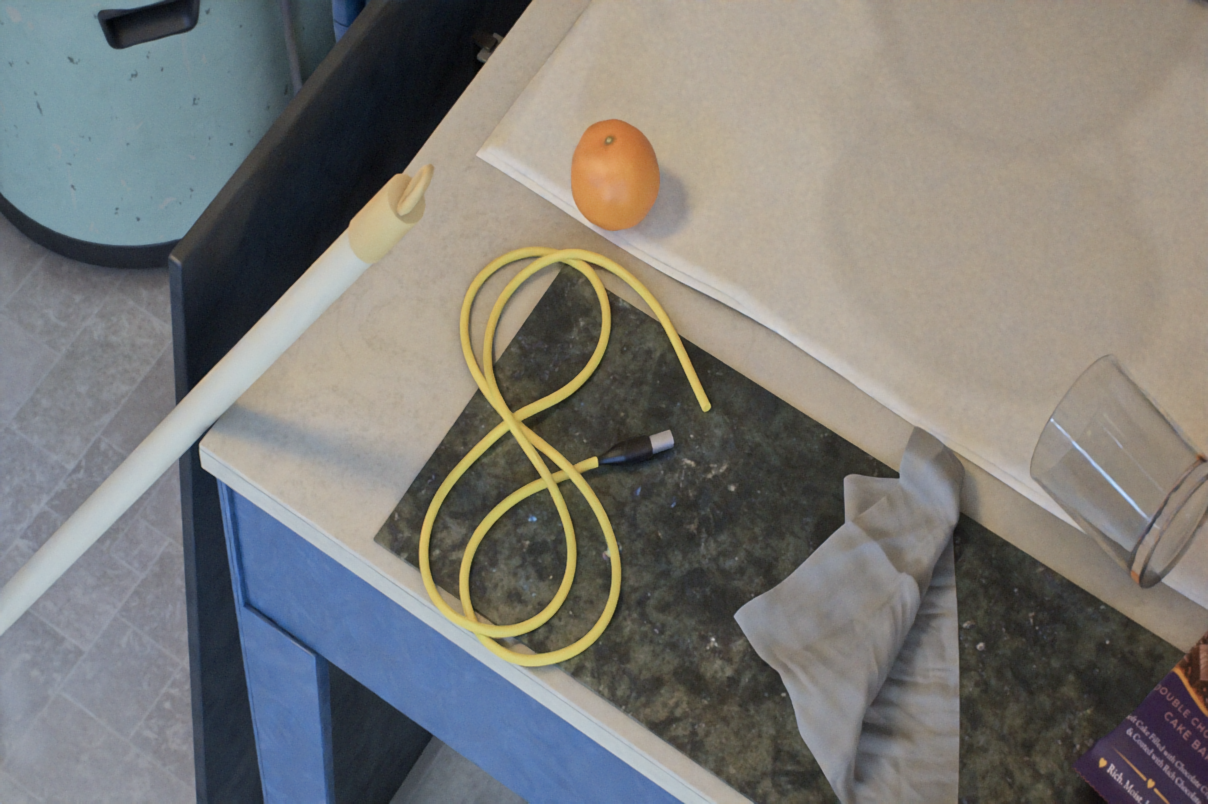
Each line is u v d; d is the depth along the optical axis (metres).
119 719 2.729
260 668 1.949
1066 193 1.872
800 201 1.866
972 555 1.722
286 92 2.962
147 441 1.826
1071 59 1.931
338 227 1.957
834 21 1.950
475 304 1.825
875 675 1.652
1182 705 1.638
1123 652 1.686
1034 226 1.857
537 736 1.774
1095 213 1.863
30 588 2.009
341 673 2.383
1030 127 1.902
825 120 1.898
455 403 1.784
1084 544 1.730
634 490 1.746
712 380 1.790
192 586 2.006
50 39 2.785
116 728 2.724
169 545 2.834
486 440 1.756
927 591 1.707
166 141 2.883
